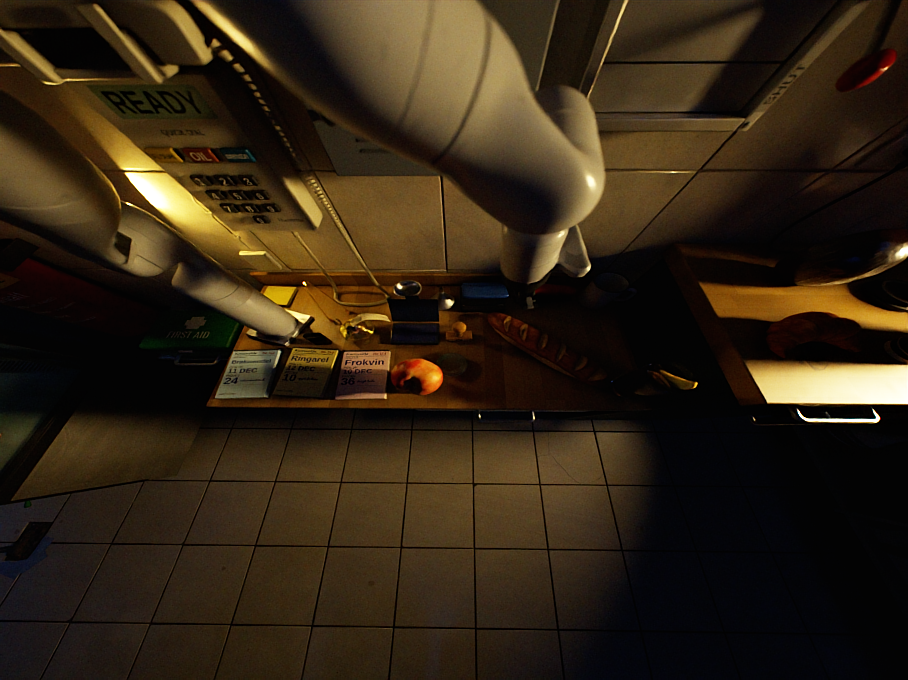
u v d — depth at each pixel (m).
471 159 0.135
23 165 0.141
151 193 0.422
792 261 0.425
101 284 0.682
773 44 0.238
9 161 0.135
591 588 0.937
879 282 0.446
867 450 1.028
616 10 0.211
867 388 0.370
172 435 1.065
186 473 1.123
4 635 0.886
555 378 0.544
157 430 1.012
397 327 0.593
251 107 0.296
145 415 0.972
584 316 0.619
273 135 0.337
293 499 1.075
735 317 0.429
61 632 0.889
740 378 0.393
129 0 0.188
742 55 0.245
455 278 0.632
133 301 0.726
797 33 0.231
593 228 0.487
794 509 1.049
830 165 0.369
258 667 0.847
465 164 0.139
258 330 0.544
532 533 1.015
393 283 0.656
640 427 1.206
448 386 0.537
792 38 0.234
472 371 0.552
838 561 0.969
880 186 0.399
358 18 0.083
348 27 0.084
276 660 0.855
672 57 0.247
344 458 1.149
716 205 0.435
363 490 1.089
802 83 0.282
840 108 0.304
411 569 0.965
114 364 0.883
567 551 0.988
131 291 0.729
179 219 0.475
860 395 0.365
